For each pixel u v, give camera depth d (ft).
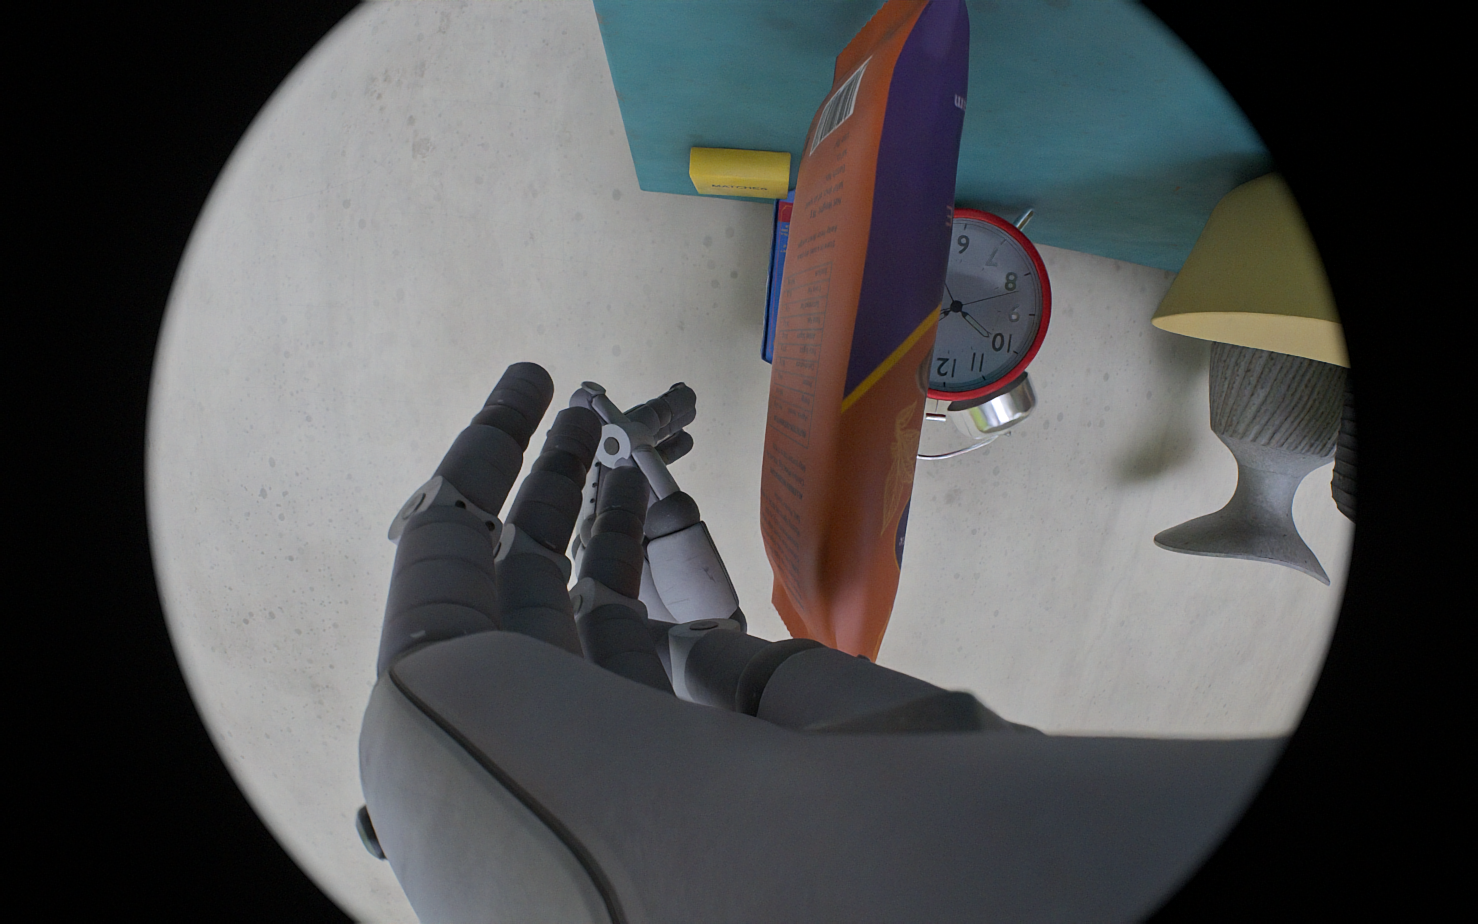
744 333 1.361
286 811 1.533
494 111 1.153
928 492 1.542
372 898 1.673
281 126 1.070
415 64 1.095
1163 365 1.551
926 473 1.526
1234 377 1.191
